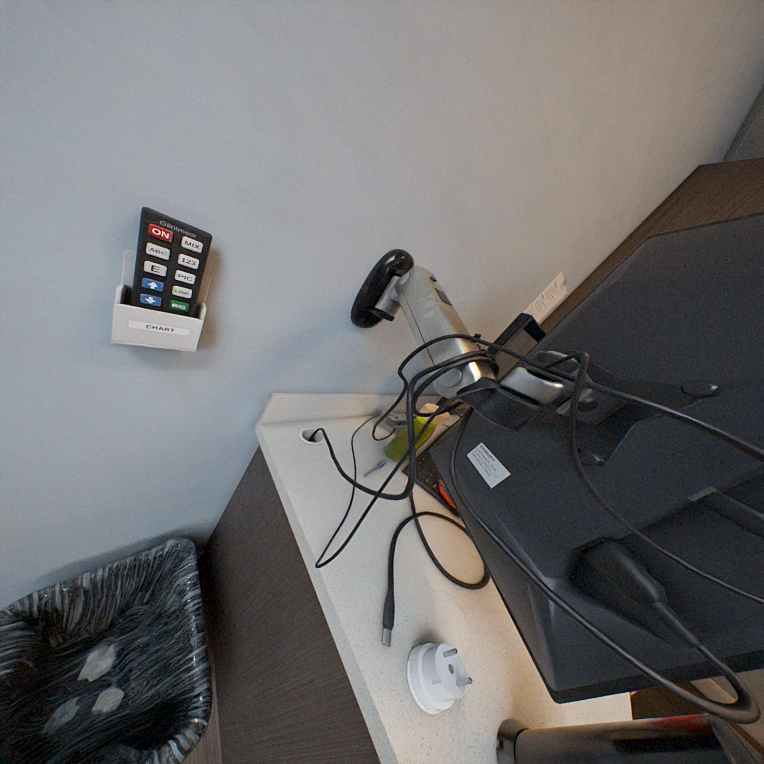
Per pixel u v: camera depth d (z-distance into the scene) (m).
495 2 0.239
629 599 0.154
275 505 0.439
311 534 0.305
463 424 0.221
